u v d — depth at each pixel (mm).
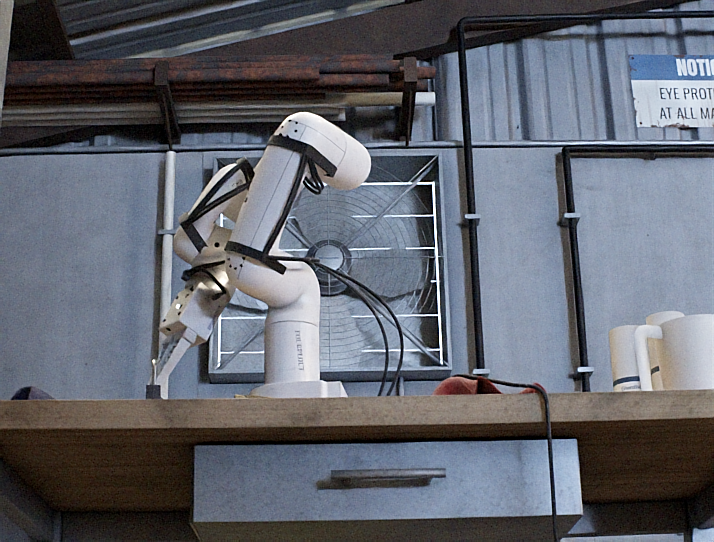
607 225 4398
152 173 4446
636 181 4460
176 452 1724
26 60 4541
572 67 4738
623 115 4666
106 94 4332
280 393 1851
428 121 4678
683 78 4725
